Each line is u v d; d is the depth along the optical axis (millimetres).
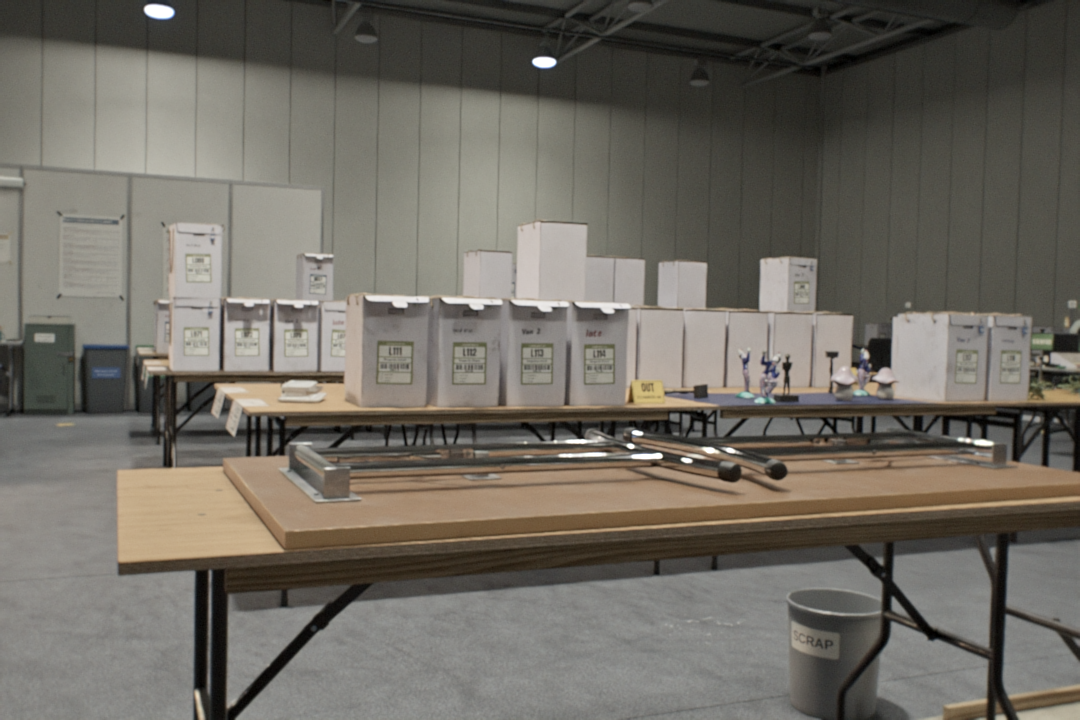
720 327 5478
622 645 3338
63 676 2932
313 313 6035
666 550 1564
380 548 1364
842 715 2544
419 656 3181
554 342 4049
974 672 3162
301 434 8905
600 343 4127
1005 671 3178
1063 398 5321
